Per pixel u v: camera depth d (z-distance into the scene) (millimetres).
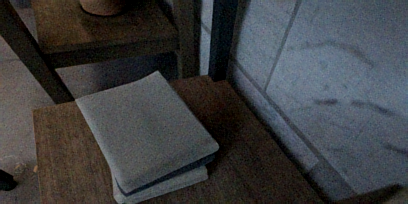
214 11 379
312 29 285
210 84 486
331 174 348
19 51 434
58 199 303
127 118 274
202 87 477
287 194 350
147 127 269
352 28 240
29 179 512
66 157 342
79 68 756
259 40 386
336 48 265
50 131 366
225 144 394
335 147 321
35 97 658
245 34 416
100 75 748
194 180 321
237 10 411
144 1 621
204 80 491
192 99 451
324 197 381
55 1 562
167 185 289
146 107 289
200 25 578
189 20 535
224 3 352
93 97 291
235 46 462
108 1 526
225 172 360
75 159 342
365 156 282
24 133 582
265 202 338
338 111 294
